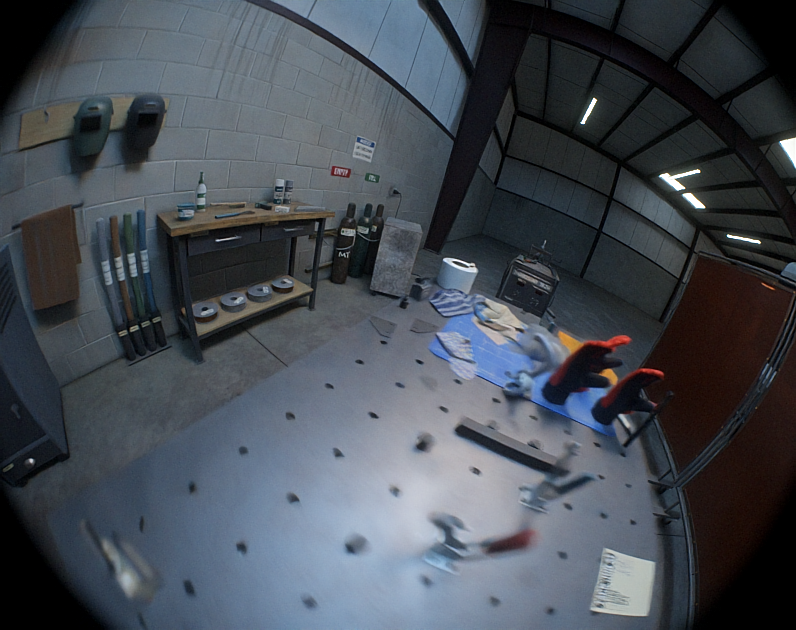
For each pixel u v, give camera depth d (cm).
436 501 28.9
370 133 235.9
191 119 88.4
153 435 73.6
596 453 39.2
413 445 37.6
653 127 384.6
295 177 185.9
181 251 95.6
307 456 30.9
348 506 25.7
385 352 58.5
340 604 13.1
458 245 694.4
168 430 80.9
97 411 59.6
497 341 75.1
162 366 110.7
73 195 42.2
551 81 535.7
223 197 137.6
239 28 70.6
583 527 23.4
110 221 67.2
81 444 38.7
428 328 72.6
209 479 21.6
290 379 43.2
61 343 50.2
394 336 65.3
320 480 28.1
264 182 162.1
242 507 20.5
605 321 459.8
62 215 36.3
